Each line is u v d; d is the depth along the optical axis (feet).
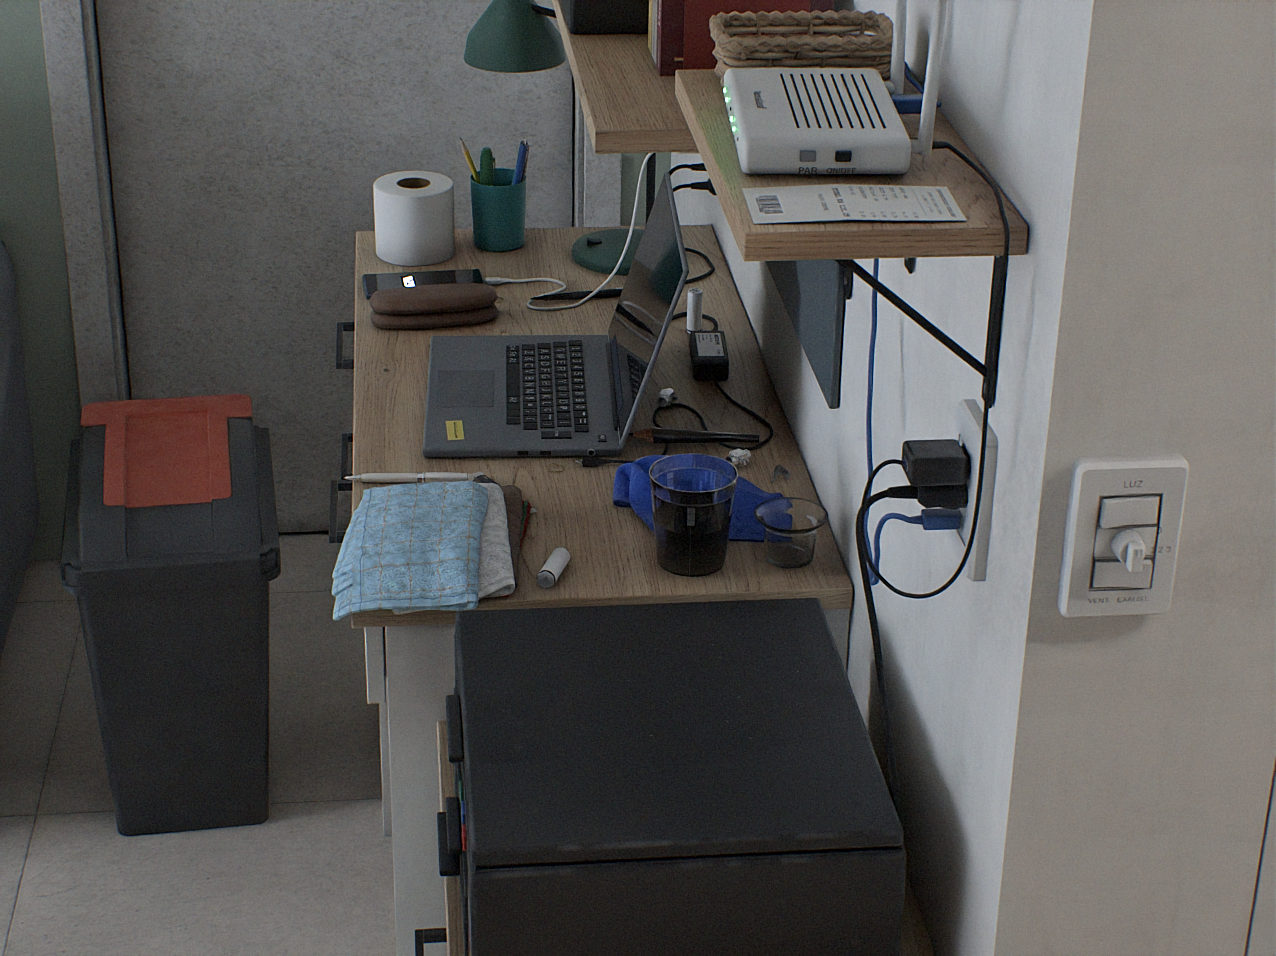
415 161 12.081
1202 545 5.341
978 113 5.690
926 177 5.545
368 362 9.022
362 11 11.705
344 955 9.599
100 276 11.947
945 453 5.705
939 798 6.346
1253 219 4.992
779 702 6.541
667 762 6.253
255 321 12.379
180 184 12.003
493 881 5.906
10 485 11.376
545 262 10.047
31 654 11.761
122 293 12.232
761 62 6.077
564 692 6.571
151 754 10.125
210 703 10.044
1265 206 4.981
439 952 7.937
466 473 8.060
